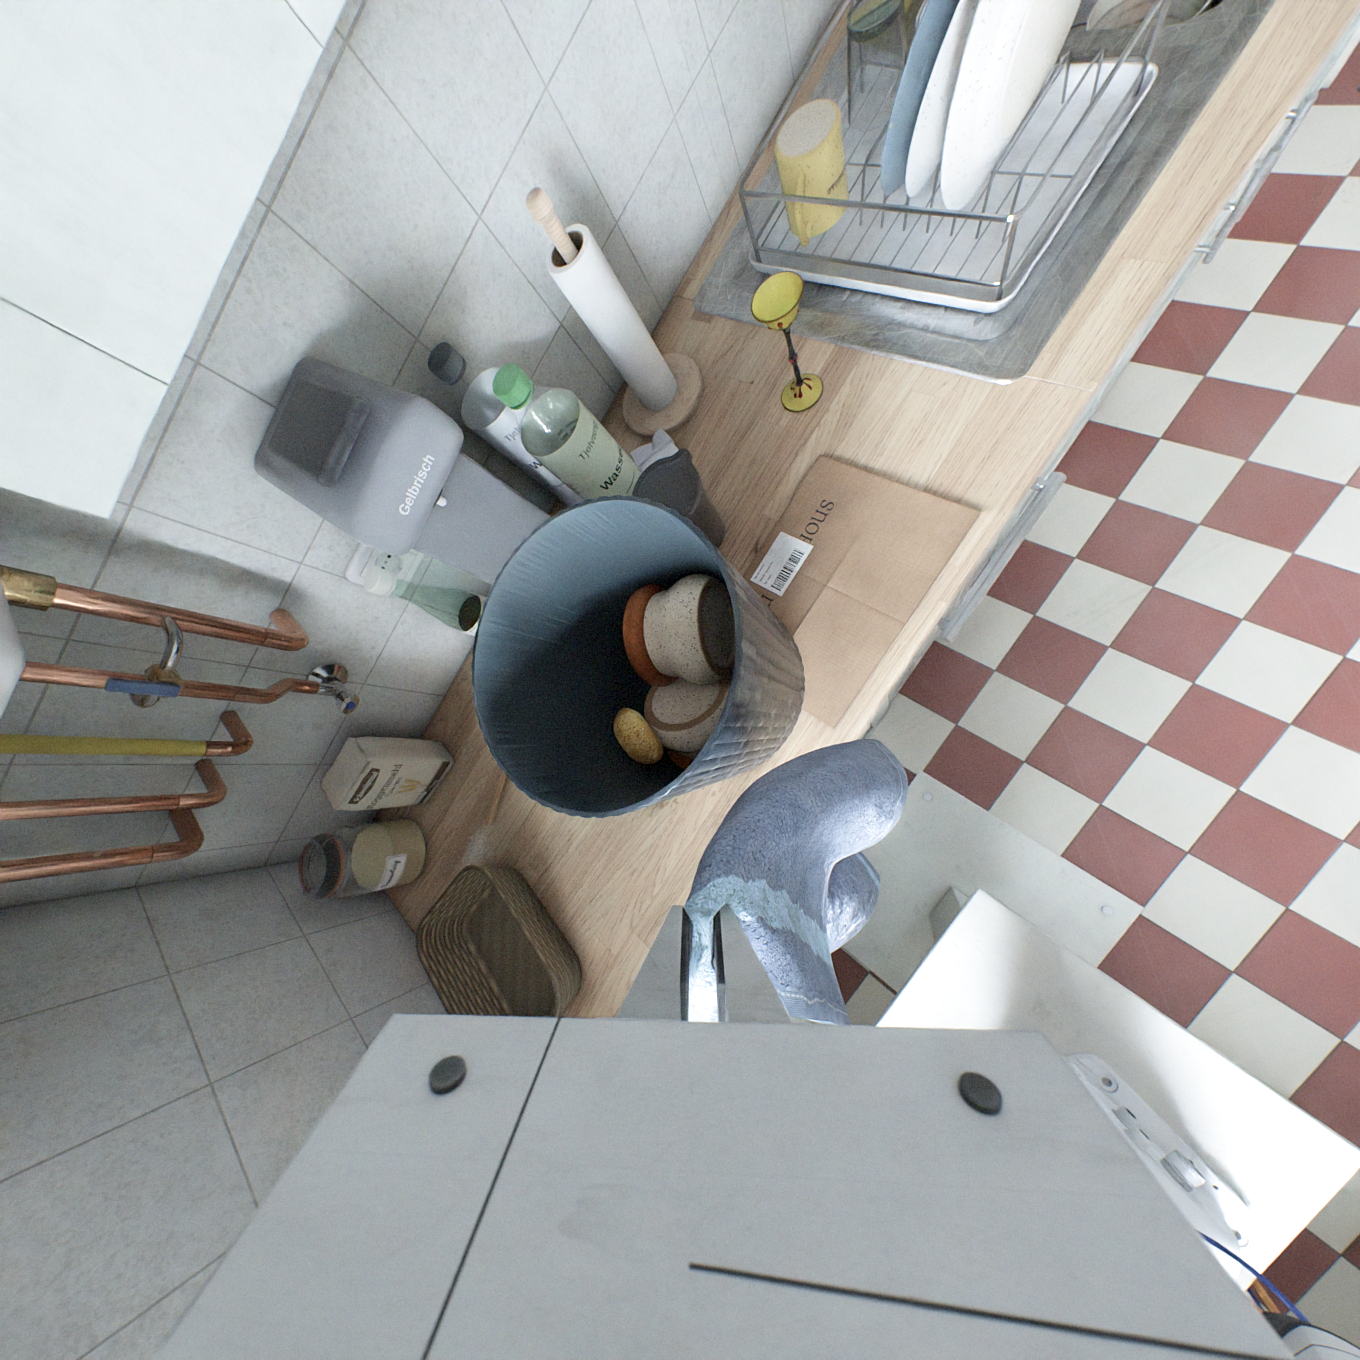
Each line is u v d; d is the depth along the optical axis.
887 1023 0.598
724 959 0.139
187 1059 0.529
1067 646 1.247
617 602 0.566
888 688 0.575
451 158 0.508
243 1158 0.486
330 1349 0.056
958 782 1.303
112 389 0.212
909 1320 0.057
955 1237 0.064
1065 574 1.271
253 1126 0.511
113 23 0.170
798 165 0.590
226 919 0.680
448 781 0.850
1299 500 1.106
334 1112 0.081
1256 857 1.051
